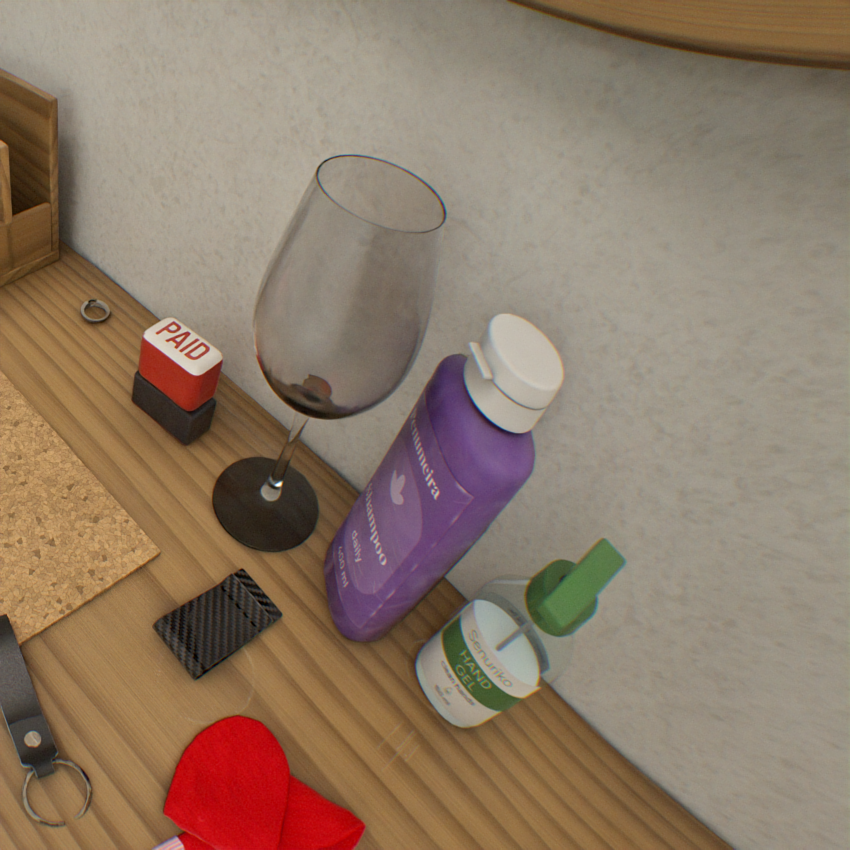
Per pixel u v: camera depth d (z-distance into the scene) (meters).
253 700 0.346
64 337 0.522
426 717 0.328
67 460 0.446
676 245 0.196
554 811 0.284
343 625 0.355
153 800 0.316
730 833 0.272
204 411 0.436
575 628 0.239
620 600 0.273
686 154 0.182
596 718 0.310
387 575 0.308
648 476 0.240
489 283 0.280
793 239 0.172
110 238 0.545
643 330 0.219
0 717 0.348
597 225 0.219
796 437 0.191
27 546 0.408
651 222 0.200
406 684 0.342
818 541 0.198
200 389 0.414
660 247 0.201
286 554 0.401
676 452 0.225
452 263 0.295
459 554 0.278
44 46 0.484
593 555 0.223
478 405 0.238
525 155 0.233
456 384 0.256
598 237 0.220
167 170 0.446
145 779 0.323
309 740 0.329
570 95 0.204
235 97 0.362
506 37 0.214
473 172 0.260
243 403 0.476
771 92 0.163
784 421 0.191
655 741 0.282
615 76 0.189
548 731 0.311
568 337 0.253
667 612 0.253
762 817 0.257
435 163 0.276
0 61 0.544
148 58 0.403
